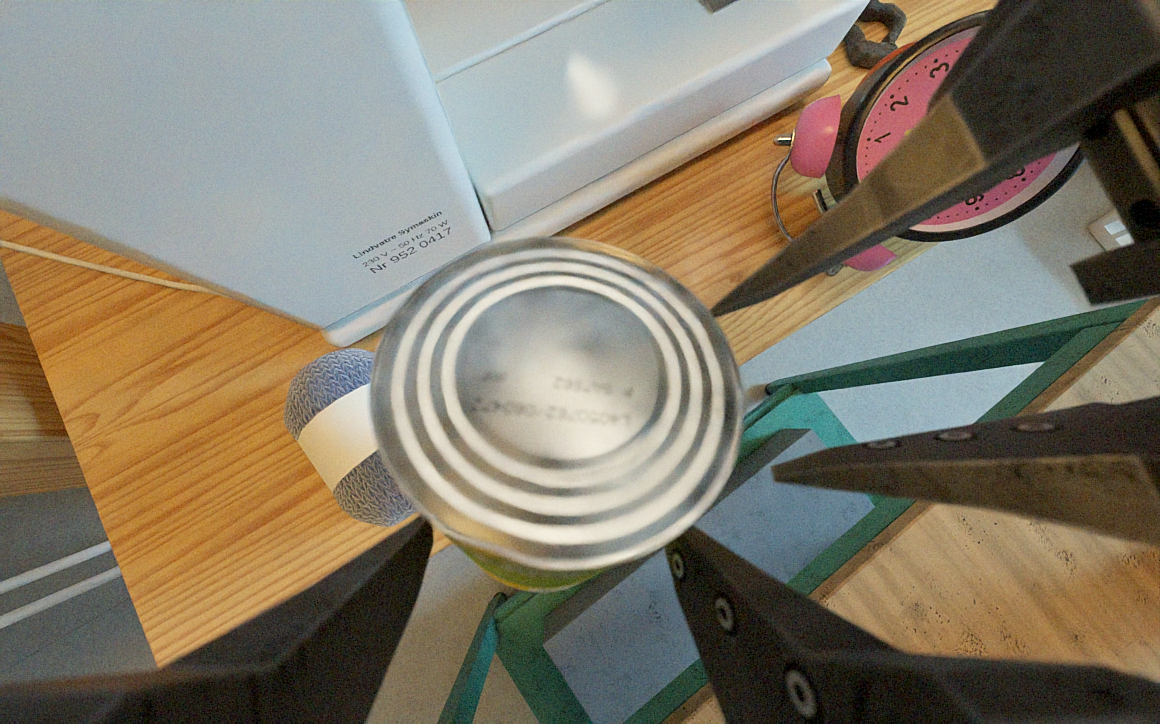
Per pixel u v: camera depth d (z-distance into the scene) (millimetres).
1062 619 301
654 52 231
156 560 251
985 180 92
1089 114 72
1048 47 65
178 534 253
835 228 88
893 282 1080
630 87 227
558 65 229
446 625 916
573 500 70
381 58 120
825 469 92
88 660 891
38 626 900
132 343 274
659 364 86
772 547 721
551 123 222
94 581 718
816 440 755
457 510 67
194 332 276
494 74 227
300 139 129
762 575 84
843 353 1044
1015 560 307
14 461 278
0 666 885
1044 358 435
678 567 103
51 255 270
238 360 273
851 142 238
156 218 126
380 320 255
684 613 102
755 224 297
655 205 299
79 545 931
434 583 931
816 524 729
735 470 821
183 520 255
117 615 907
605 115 224
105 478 258
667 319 94
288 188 142
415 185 173
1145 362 336
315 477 261
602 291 96
